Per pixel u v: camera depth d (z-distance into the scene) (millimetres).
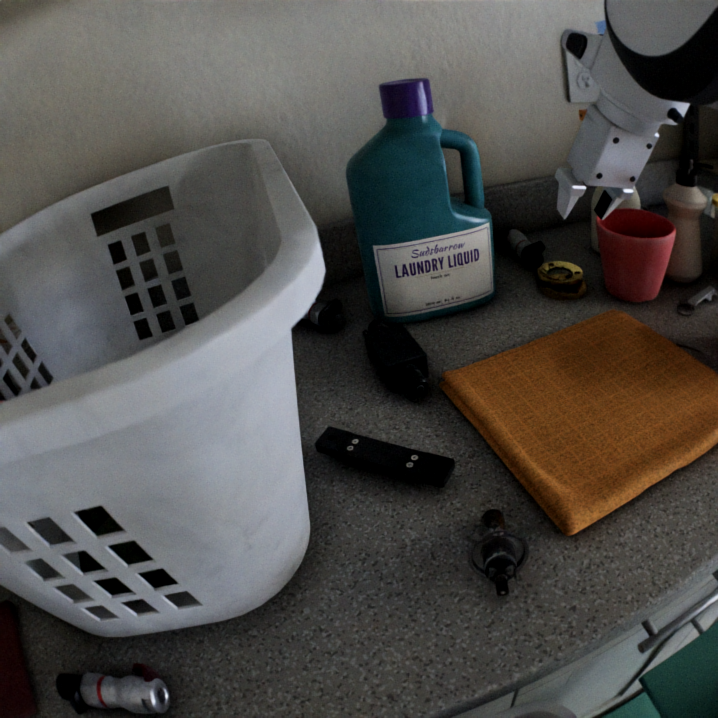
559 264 686
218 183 583
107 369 172
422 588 347
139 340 644
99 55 504
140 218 641
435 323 632
